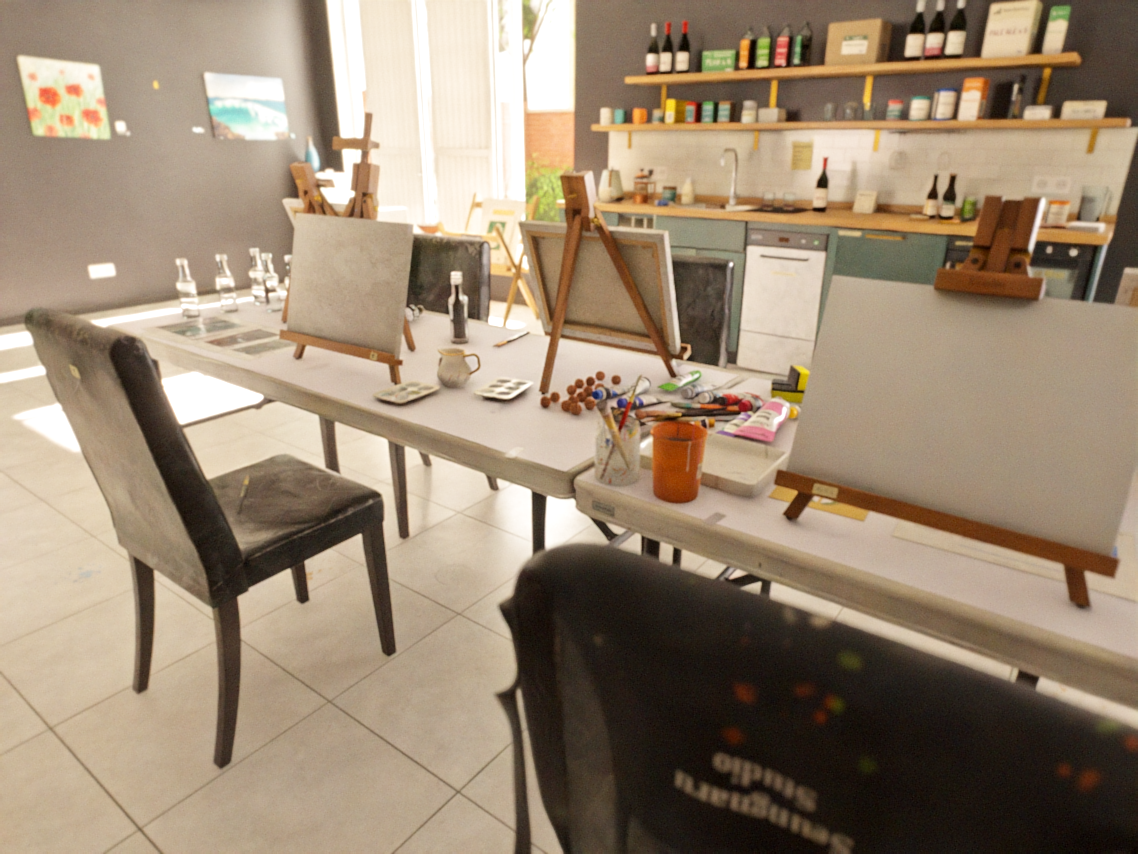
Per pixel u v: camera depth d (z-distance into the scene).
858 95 4.135
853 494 1.013
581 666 0.596
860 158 4.219
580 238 1.611
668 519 1.126
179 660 1.906
